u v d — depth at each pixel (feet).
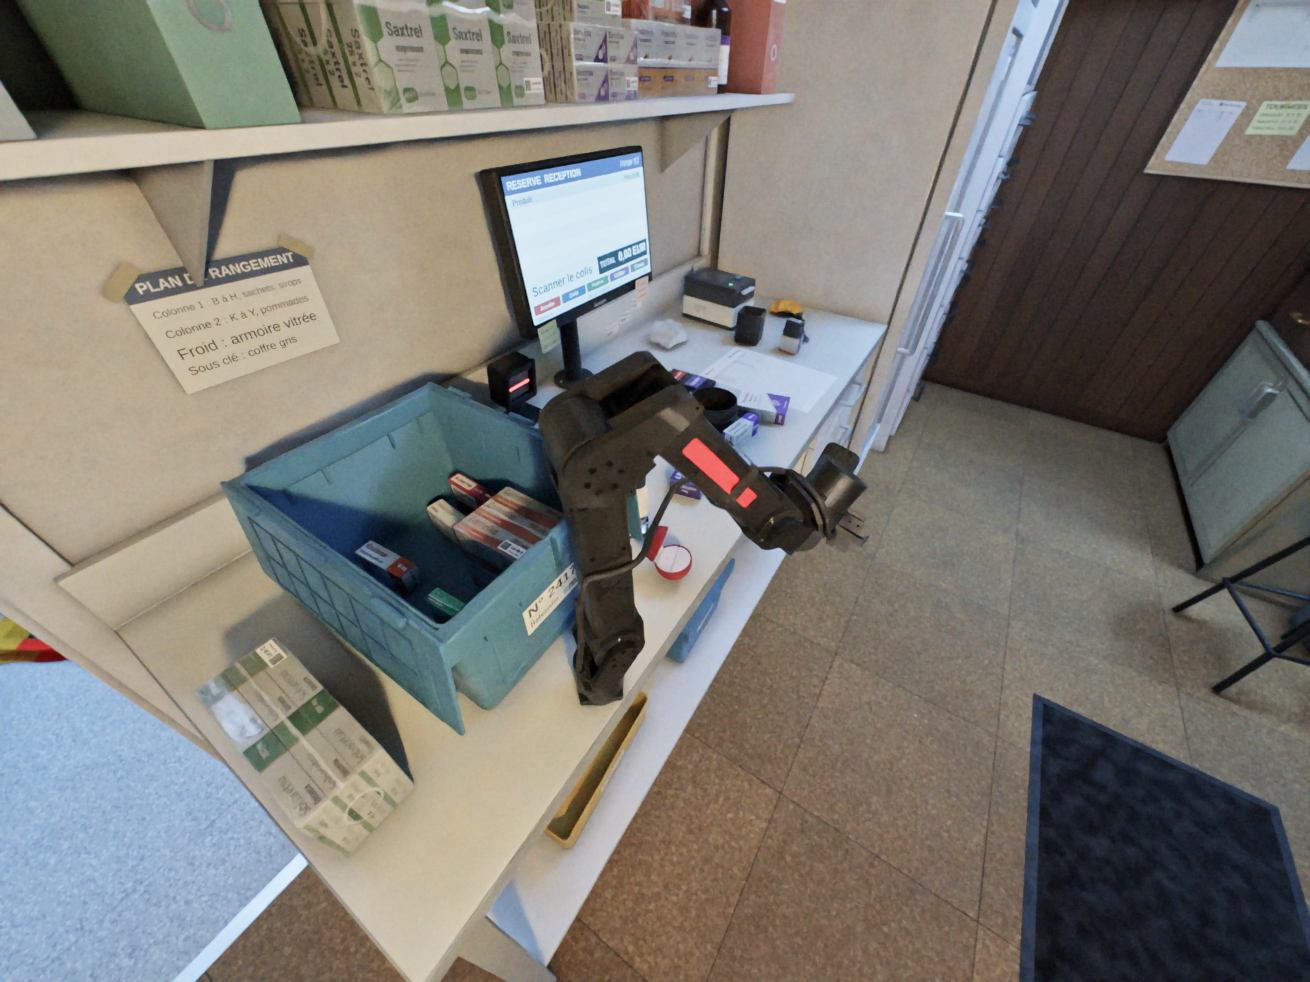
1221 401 7.489
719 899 3.860
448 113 1.881
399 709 1.943
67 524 1.984
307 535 1.739
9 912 3.691
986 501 7.533
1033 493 7.707
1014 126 5.480
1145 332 8.148
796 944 3.674
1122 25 6.602
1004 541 6.899
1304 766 4.731
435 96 1.902
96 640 2.167
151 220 1.879
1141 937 3.743
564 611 2.125
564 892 3.435
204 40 1.260
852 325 4.968
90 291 1.813
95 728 4.696
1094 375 8.827
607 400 1.380
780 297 5.578
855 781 4.525
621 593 1.594
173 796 4.289
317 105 1.918
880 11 3.891
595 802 3.728
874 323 5.023
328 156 2.280
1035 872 4.033
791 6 4.163
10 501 1.832
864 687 5.215
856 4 3.943
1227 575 6.311
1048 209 7.971
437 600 2.045
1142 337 8.202
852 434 6.067
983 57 3.727
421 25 1.776
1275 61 6.104
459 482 2.612
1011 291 8.813
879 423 7.691
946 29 3.752
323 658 2.097
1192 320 7.773
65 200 1.691
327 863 1.569
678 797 4.388
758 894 3.890
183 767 4.463
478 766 1.795
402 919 1.473
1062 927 3.775
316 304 2.447
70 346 1.820
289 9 1.730
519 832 1.646
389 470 2.470
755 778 4.522
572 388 1.308
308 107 1.914
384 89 1.743
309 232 2.325
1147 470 8.240
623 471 1.207
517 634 1.851
